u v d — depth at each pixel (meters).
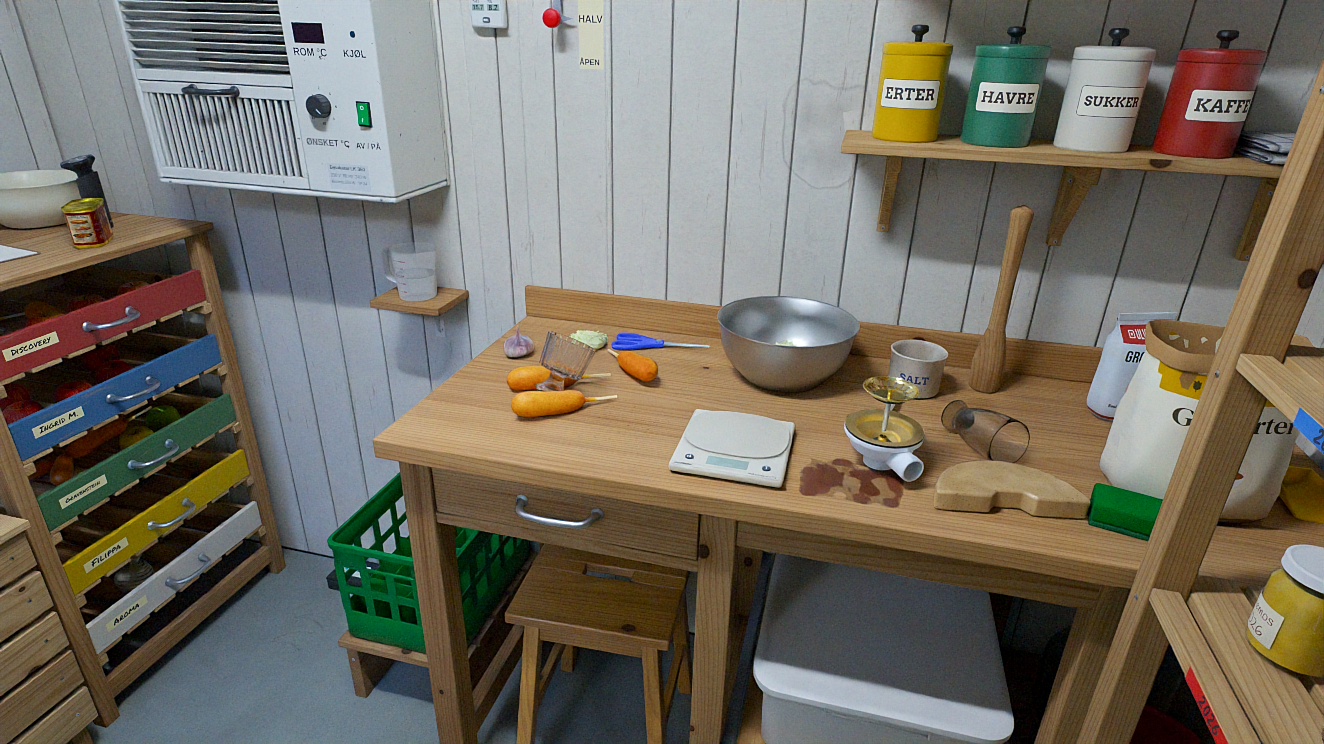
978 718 1.165
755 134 1.429
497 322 1.748
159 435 1.726
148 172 1.835
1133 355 1.234
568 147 1.535
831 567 1.483
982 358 1.362
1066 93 1.189
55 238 1.609
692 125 1.453
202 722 1.703
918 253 1.439
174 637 1.839
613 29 1.420
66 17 1.721
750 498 1.057
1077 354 1.416
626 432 1.221
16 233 1.637
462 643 1.423
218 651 1.893
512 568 1.864
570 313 1.663
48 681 1.493
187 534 2.032
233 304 1.934
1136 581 0.916
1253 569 0.942
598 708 1.758
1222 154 1.131
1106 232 1.341
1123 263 1.354
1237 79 1.086
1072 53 1.247
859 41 1.321
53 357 1.473
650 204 1.538
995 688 1.219
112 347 1.812
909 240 1.434
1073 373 1.432
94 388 1.563
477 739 1.550
